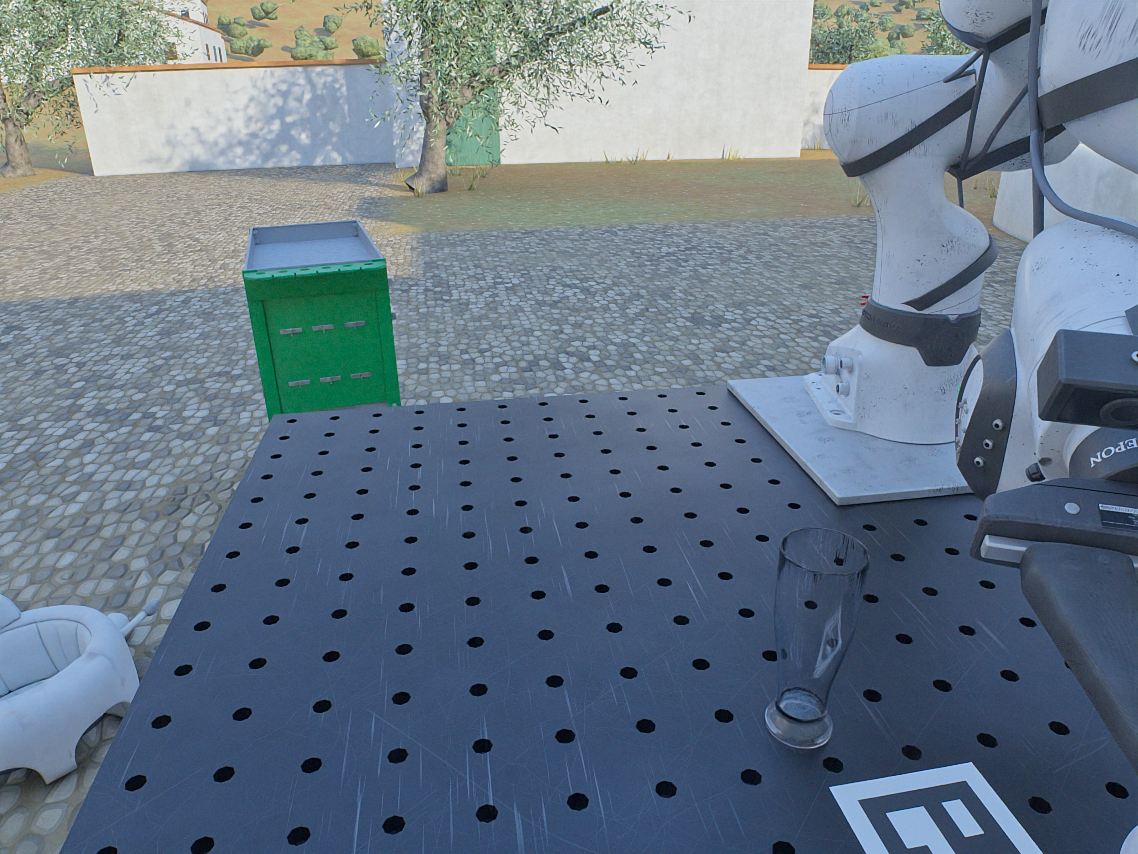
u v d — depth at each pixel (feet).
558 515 2.397
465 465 2.718
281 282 6.285
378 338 6.773
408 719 1.626
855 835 1.353
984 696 1.659
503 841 1.355
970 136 2.330
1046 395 0.991
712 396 3.288
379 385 6.939
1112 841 1.320
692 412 3.132
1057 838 1.331
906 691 1.679
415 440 2.914
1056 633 0.968
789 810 1.406
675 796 1.440
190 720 1.621
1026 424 1.429
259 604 1.993
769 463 2.706
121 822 1.385
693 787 1.458
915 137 2.381
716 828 1.374
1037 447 1.224
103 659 4.926
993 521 1.051
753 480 2.592
